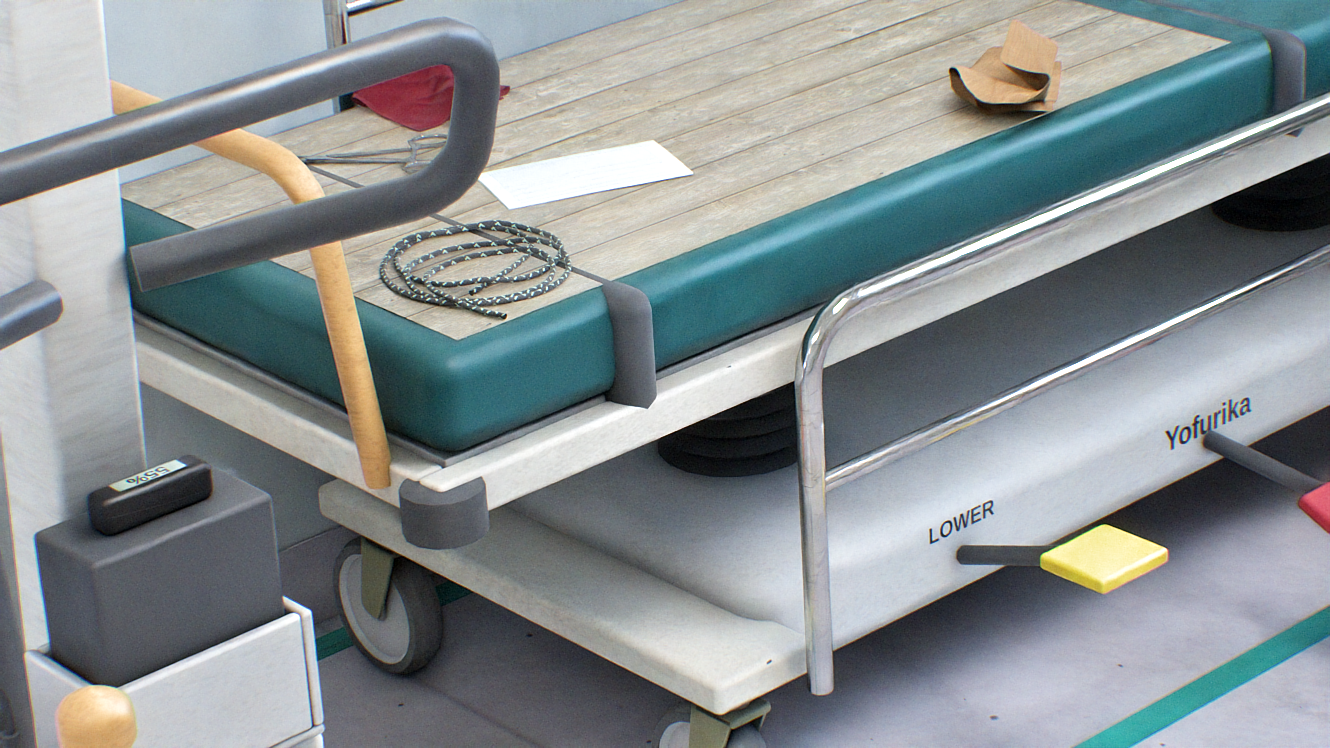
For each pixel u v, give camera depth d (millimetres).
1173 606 3549
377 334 2764
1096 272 3710
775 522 3198
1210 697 3370
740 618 3102
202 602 1881
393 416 2763
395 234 2952
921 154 3060
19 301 1801
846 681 3443
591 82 3291
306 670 1935
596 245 2903
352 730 3407
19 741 1862
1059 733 3324
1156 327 3223
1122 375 3458
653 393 2838
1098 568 3064
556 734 3378
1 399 1910
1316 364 3554
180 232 2988
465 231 2950
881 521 3192
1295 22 3346
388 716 3429
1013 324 3593
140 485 1861
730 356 2911
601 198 3004
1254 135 3232
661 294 2838
